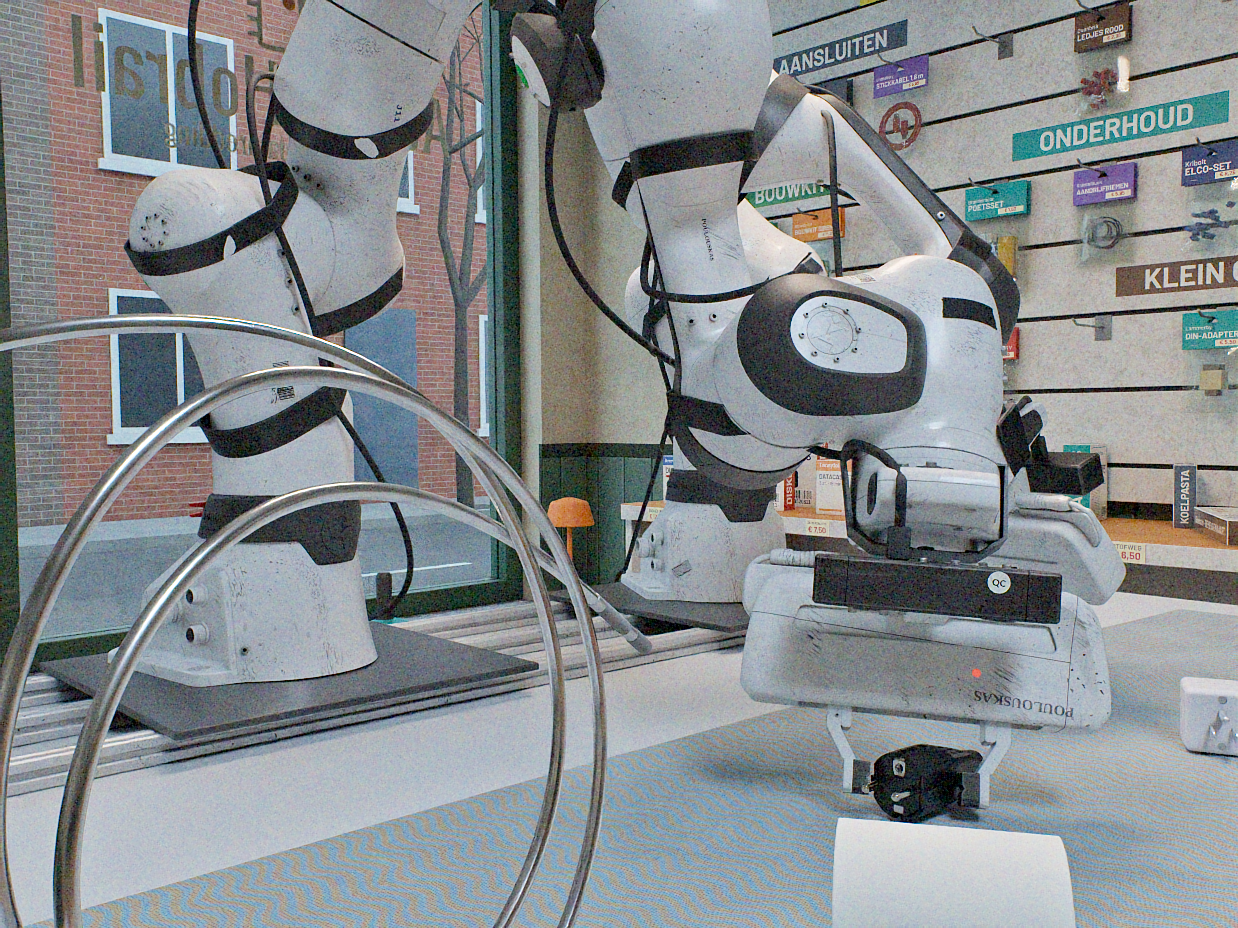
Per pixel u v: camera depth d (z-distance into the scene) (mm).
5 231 2128
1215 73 1858
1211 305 1880
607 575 2979
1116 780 710
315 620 896
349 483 244
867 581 603
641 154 752
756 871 571
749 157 757
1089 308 2013
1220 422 1868
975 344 683
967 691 640
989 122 2135
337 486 240
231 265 825
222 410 891
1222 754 764
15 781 704
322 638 897
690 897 541
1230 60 1842
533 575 294
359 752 781
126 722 854
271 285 853
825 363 645
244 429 871
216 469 906
